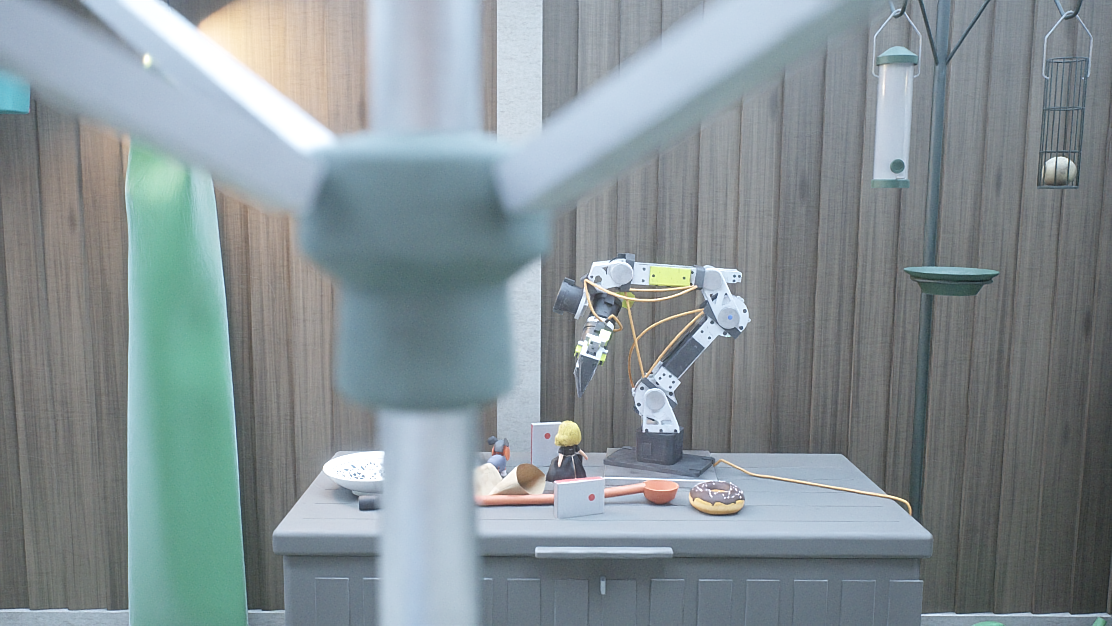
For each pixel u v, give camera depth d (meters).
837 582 1.716
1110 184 2.223
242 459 2.306
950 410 2.298
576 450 1.912
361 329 0.334
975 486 2.320
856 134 2.214
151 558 2.195
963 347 2.281
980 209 2.241
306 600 1.715
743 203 2.224
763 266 2.251
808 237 2.244
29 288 2.247
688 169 2.221
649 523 1.735
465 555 0.359
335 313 2.254
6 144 2.200
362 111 2.203
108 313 2.255
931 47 1.975
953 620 2.354
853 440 2.300
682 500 1.865
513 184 0.304
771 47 0.241
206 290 2.126
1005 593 2.355
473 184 0.312
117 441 2.296
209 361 2.152
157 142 0.281
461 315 0.331
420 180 0.307
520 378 2.244
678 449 2.035
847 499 1.878
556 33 2.178
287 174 0.300
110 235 2.233
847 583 1.713
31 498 2.311
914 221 2.235
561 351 2.277
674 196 2.225
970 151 2.219
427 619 0.355
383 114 0.335
